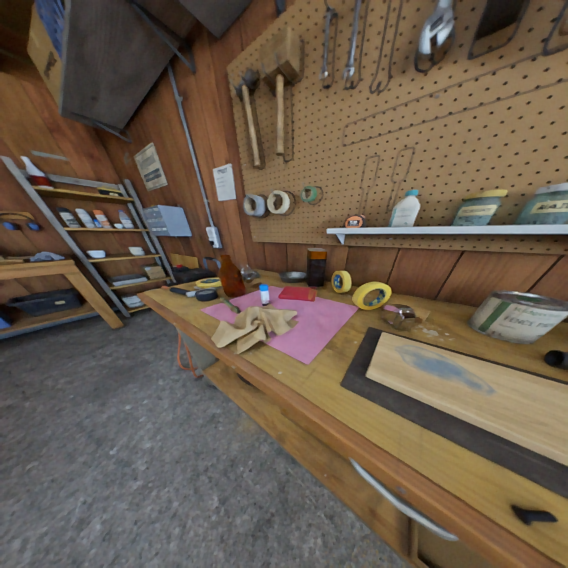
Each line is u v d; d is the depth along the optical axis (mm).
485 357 306
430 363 267
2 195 1262
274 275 906
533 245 389
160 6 538
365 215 558
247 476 645
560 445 164
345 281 569
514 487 148
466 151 381
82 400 935
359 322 426
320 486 620
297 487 618
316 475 519
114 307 1992
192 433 783
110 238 1775
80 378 1077
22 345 1390
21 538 512
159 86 836
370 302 507
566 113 300
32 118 1253
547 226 315
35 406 902
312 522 543
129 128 1163
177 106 830
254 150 644
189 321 427
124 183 1534
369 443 179
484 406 201
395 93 401
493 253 448
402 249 565
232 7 501
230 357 303
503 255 440
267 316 409
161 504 577
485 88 332
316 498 592
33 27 772
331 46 424
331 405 219
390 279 633
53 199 1435
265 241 884
